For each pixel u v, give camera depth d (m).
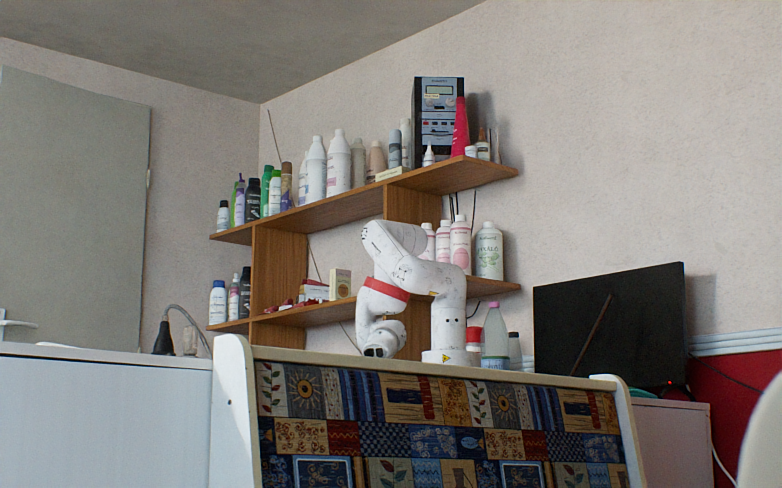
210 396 1.928
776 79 2.906
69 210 4.139
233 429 1.855
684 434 2.795
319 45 4.217
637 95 3.257
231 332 4.507
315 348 4.321
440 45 3.983
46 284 4.026
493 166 3.491
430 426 2.107
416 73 4.067
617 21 3.354
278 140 4.729
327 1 3.832
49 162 4.102
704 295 2.987
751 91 2.959
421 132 3.610
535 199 3.518
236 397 1.862
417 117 3.620
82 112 4.239
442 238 3.540
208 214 4.622
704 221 3.018
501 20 3.753
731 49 3.026
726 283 2.939
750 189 2.921
